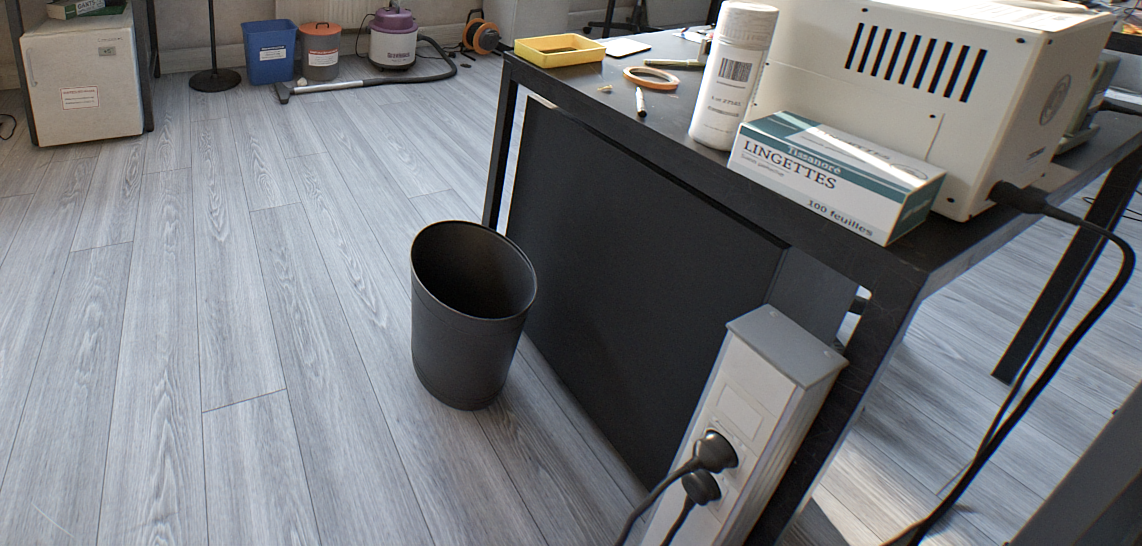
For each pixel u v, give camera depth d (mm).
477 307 1082
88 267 1282
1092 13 454
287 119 2142
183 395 948
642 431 764
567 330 935
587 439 856
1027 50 400
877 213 441
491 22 3098
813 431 489
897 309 422
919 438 802
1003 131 417
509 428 882
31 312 1133
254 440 866
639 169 761
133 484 790
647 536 602
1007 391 864
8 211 1500
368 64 2815
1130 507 326
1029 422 801
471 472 810
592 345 871
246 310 1156
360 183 1675
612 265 821
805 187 502
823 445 479
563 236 937
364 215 1508
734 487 492
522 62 964
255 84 2498
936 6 488
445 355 884
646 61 940
